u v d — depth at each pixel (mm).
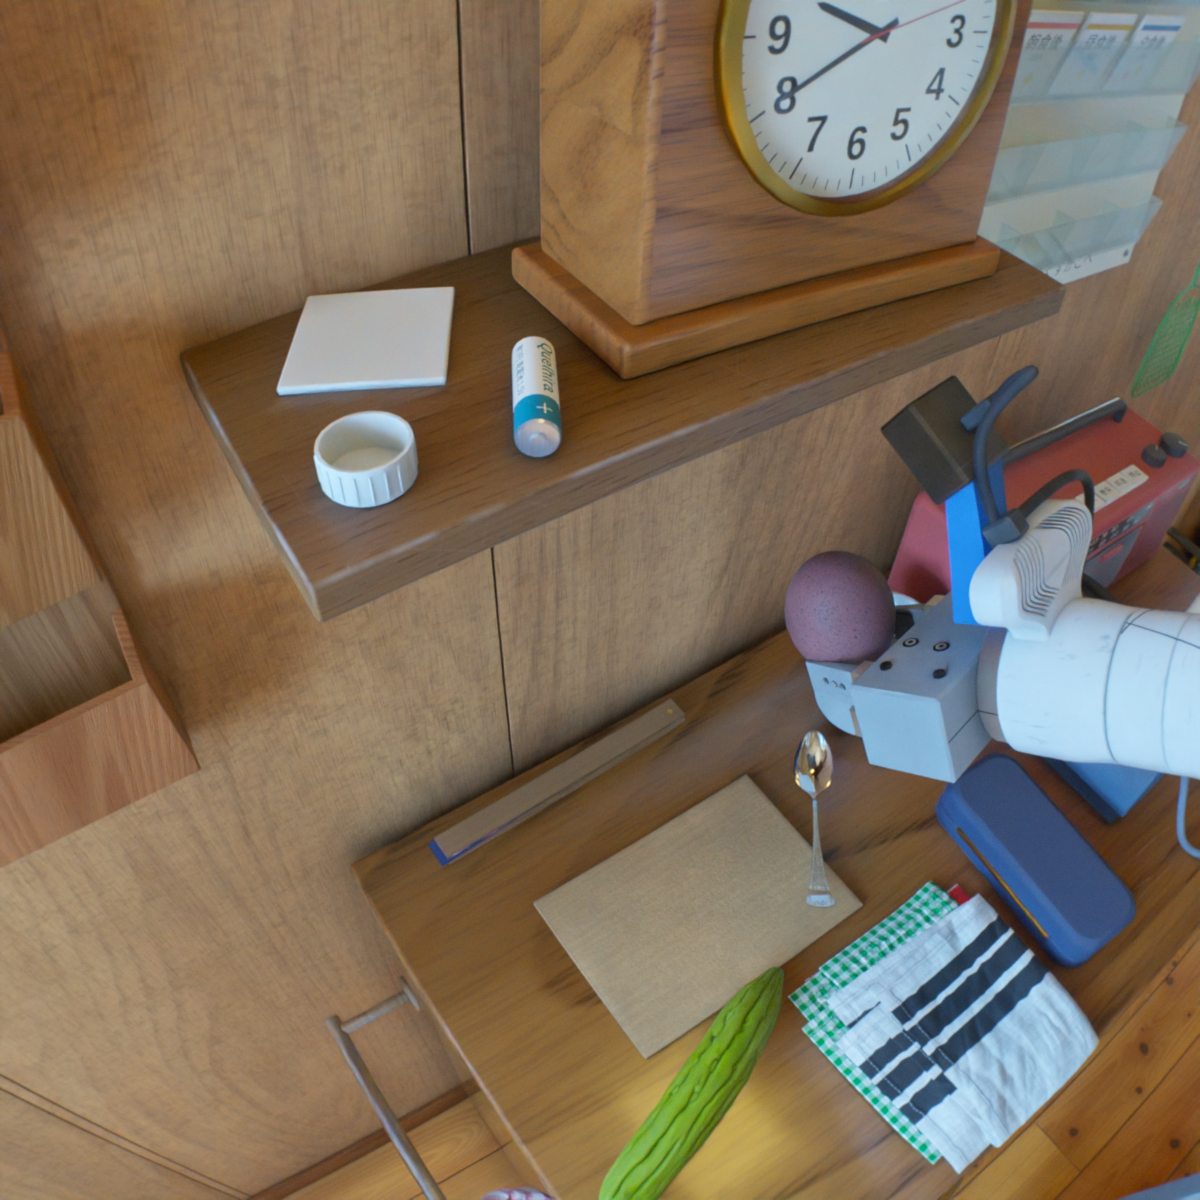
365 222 344
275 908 615
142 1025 609
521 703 632
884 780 671
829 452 658
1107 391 915
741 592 712
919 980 550
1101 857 587
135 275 300
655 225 288
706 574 666
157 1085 681
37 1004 520
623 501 557
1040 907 567
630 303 313
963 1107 494
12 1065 543
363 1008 806
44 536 296
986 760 639
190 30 253
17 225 260
